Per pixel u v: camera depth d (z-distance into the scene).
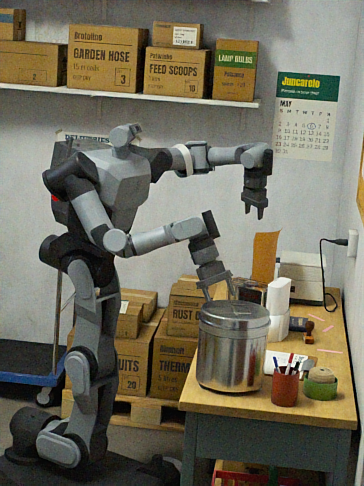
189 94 4.488
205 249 3.108
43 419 3.684
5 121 4.912
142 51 4.593
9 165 4.961
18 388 4.874
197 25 4.460
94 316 3.415
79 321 3.481
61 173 3.137
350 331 3.314
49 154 4.923
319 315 3.515
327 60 4.653
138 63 4.518
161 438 4.413
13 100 4.883
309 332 3.203
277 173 4.803
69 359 3.473
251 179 3.605
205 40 4.702
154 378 4.473
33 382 4.610
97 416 3.630
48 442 3.595
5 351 4.899
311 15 4.616
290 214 4.841
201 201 4.881
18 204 5.002
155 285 5.009
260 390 2.756
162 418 4.579
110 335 3.533
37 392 4.646
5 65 4.573
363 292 2.953
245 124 4.769
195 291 4.485
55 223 5.000
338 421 2.602
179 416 4.670
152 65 4.483
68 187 3.135
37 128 4.900
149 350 4.470
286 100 4.718
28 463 3.688
